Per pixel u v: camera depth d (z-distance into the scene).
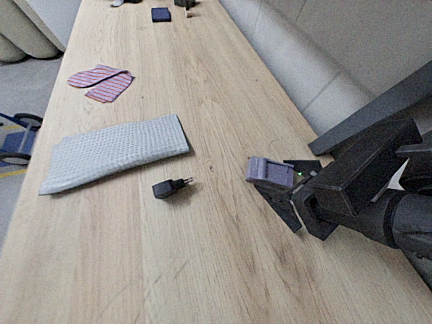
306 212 0.166
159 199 0.259
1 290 0.196
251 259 0.223
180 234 0.235
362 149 0.123
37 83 1.653
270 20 0.415
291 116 0.363
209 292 0.203
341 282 0.214
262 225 0.245
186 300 0.198
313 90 0.336
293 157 0.309
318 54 0.306
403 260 0.230
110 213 0.245
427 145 0.102
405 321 0.197
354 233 0.245
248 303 0.199
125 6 0.622
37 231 0.229
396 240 0.116
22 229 0.230
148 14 0.595
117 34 0.514
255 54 0.487
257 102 0.382
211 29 0.557
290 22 0.354
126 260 0.216
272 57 0.442
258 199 0.265
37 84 1.645
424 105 0.189
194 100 0.376
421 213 0.105
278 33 0.398
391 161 0.113
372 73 0.231
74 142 0.297
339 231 0.245
